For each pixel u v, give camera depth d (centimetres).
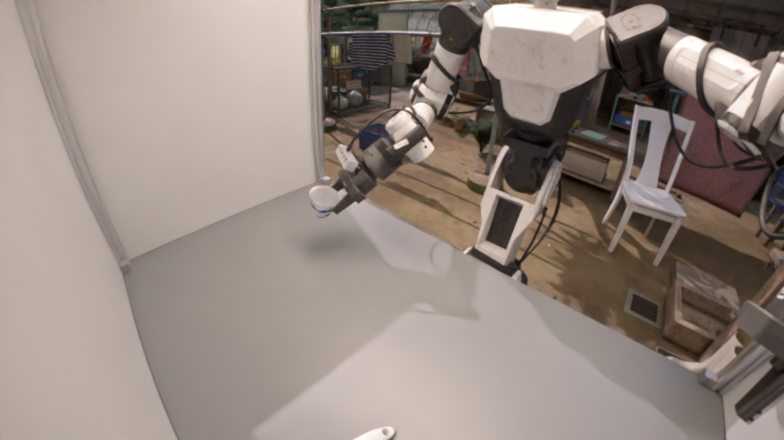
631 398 45.7
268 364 53.4
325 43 429.8
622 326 142.2
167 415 41.3
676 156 216.9
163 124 70.2
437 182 287.3
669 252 200.3
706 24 301.4
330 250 84.7
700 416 40.1
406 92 711.0
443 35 74.7
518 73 60.6
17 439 10.2
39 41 40.3
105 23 49.9
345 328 62.5
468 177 279.5
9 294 15.6
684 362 111.0
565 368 53.3
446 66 81.0
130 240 73.3
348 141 380.1
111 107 58.3
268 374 51.6
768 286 86.2
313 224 95.2
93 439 17.2
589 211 252.8
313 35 90.1
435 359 56.6
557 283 174.0
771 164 26.6
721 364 88.2
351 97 515.2
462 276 77.4
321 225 94.9
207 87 75.4
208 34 69.1
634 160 398.7
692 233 225.6
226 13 69.9
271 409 45.7
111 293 48.1
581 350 56.6
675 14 321.7
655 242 212.3
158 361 50.0
